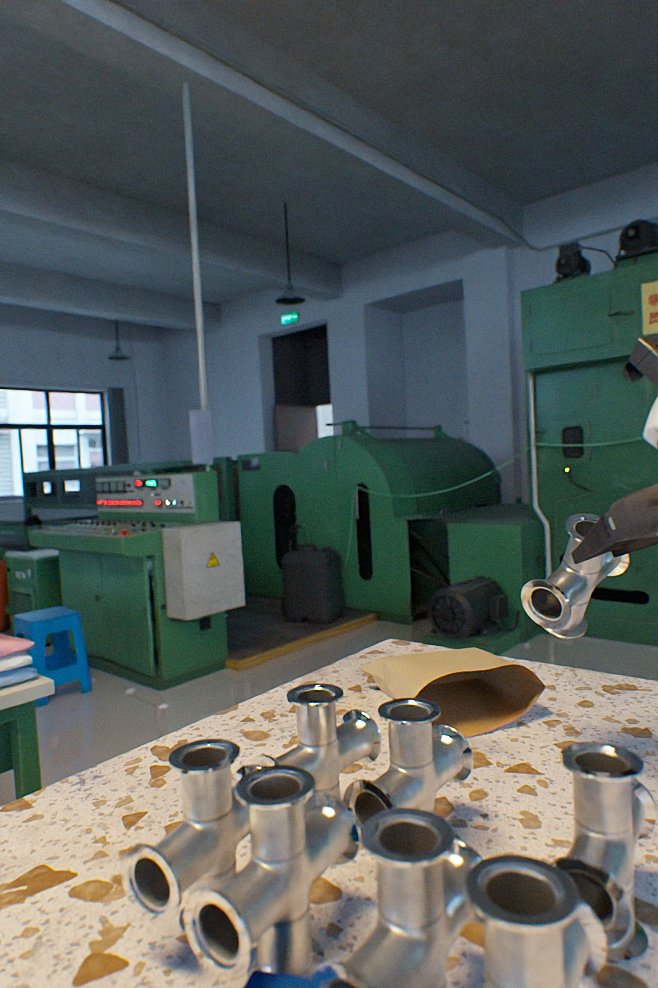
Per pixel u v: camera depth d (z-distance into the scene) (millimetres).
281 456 5450
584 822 439
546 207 7000
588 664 3621
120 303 9339
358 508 5130
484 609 3910
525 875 334
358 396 8916
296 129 4458
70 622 3555
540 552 4303
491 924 311
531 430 4264
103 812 656
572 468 4118
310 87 4503
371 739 640
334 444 5051
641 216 6377
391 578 4766
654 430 434
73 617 3569
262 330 10100
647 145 5890
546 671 1012
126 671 3777
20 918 502
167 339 11784
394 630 4578
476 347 7478
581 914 362
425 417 9320
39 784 1325
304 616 4683
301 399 11002
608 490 4004
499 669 949
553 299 3930
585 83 4846
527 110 5188
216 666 3842
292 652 4167
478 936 458
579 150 5924
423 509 5083
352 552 5000
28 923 496
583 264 4017
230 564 3704
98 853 584
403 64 4502
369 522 5065
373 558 4866
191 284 9526
